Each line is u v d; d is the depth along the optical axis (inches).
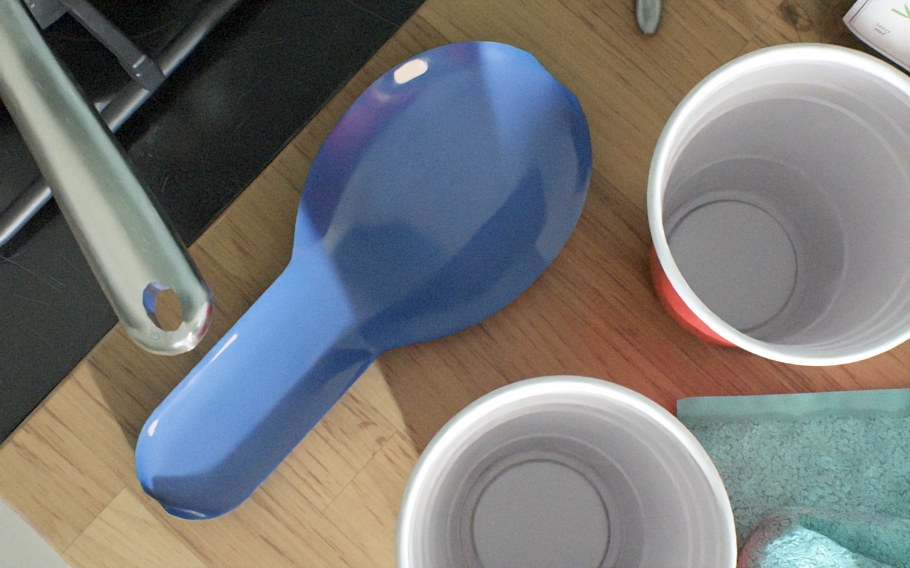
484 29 19.75
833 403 18.69
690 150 16.50
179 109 20.00
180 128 19.95
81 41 20.17
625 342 19.04
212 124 19.96
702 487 14.43
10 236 19.20
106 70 20.09
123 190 13.80
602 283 19.17
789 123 16.71
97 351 19.06
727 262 19.08
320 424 18.88
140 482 18.31
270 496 18.74
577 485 18.61
